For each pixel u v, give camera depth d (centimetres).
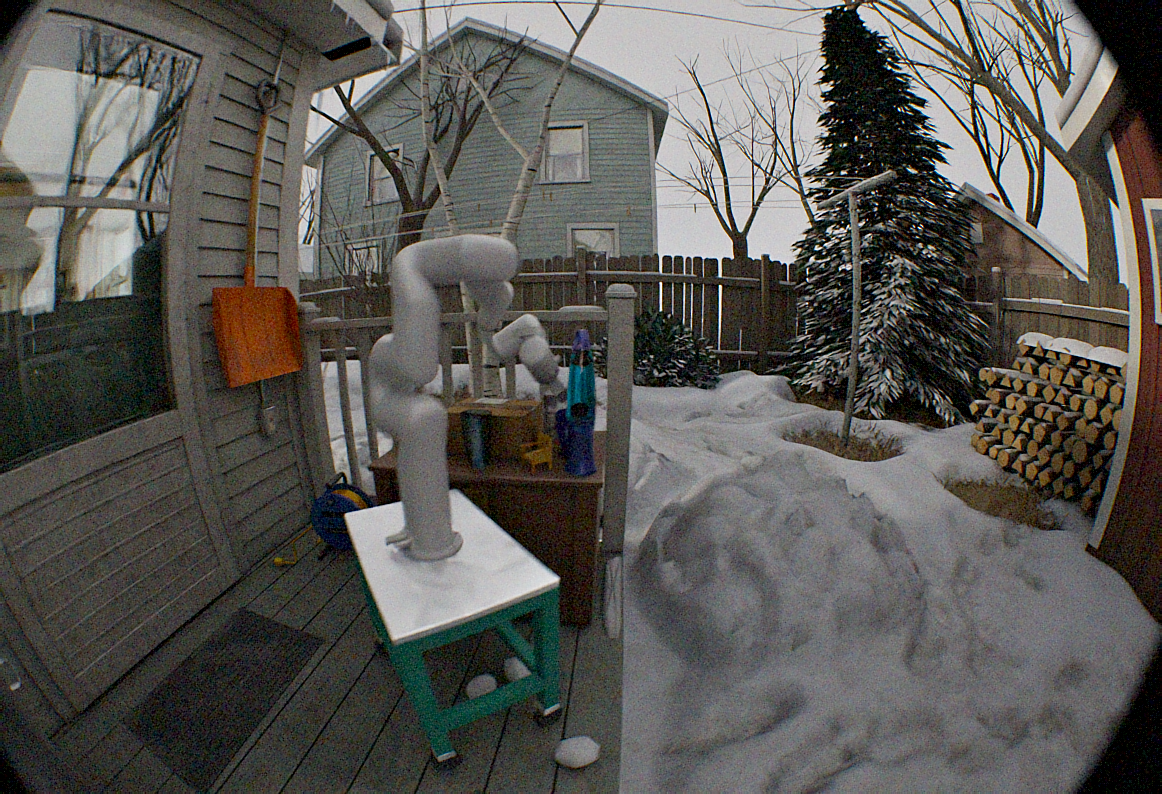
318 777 52.9
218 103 88.8
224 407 121.5
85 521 55.9
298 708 71.3
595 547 105.3
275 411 146.2
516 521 107.7
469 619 58.6
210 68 73.8
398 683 87.5
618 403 142.5
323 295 565.7
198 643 80.9
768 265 461.5
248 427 134.4
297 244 155.0
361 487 173.0
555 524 106.2
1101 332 100.8
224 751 48.9
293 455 162.2
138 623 66.3
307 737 63.2
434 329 68.3
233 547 118.8
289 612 107.6
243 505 129.3
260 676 77.4
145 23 36.0
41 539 38.5
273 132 122.8
